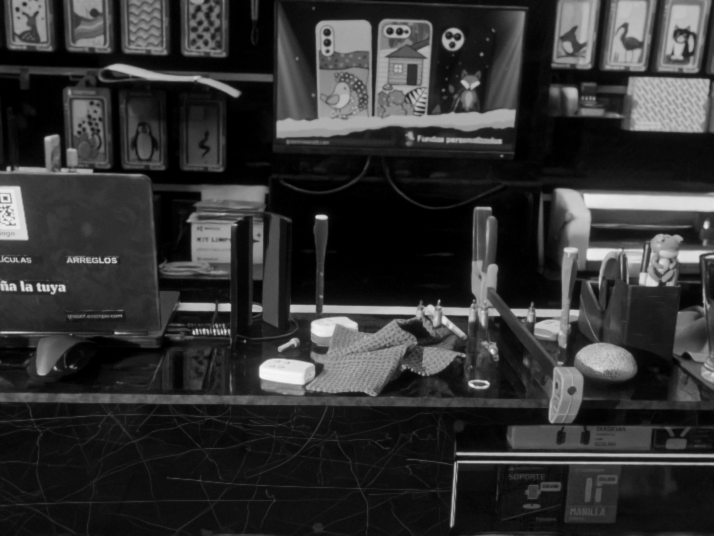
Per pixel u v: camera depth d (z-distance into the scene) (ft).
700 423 3.183
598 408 3.106
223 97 7.044
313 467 3.142
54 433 3.061
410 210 6.796
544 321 3.912
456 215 6.824
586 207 6.839
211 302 6.424
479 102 6.373
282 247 3.709
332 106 6.329
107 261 3.279
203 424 3.083
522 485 3.306
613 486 3.330
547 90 6.640
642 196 6.997
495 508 3.420
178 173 7.319
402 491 3.183
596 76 7.319
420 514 3.208
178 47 7.087
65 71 7.115
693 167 7.541
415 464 3.161
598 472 3.313
